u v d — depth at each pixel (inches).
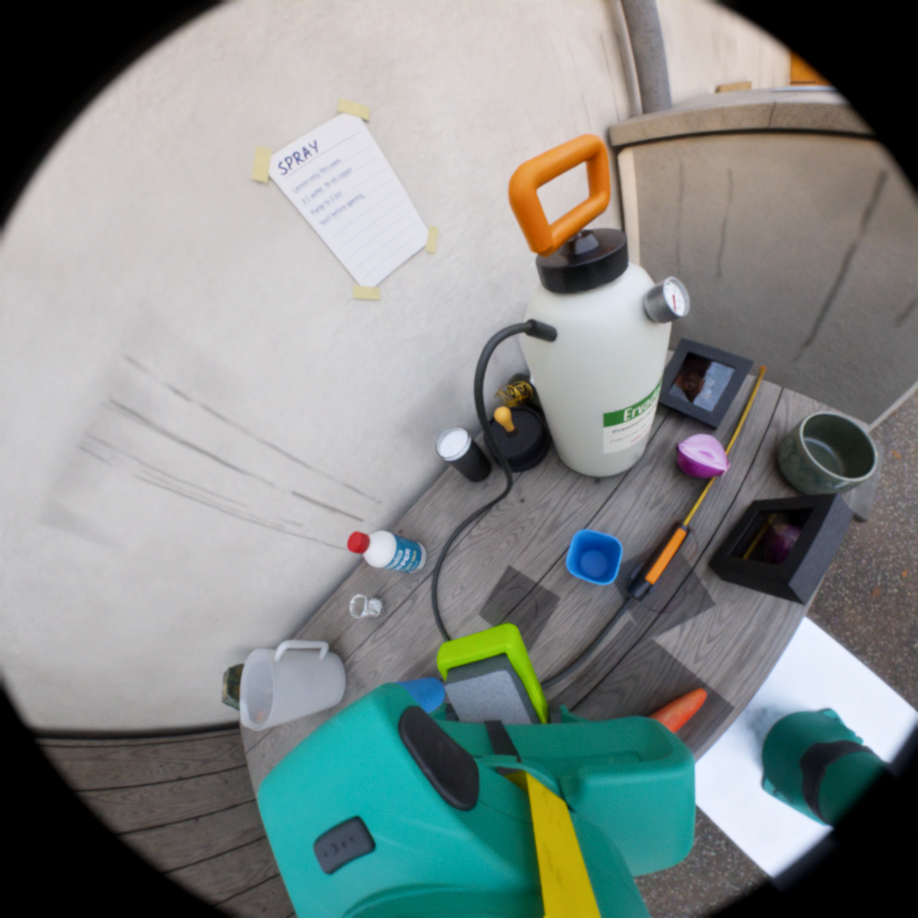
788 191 9.56
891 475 20.48
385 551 16.22
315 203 9.40
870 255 7.58
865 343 11.45
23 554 5.51
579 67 10.53
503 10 6.26
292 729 16.39
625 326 7.65
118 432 8.32
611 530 14.83
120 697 11.64
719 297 20.92
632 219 21.32
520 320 21.75
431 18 5.67
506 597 15.70
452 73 8.26
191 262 7.65
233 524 14.63
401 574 20.20
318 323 12.72
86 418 7.00
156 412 9.33
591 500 16.34
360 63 6.22
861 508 21.64
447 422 22.62
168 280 7.37
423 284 15.15
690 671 9.30
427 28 6.03
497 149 12.41
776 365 20.57
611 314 7.55
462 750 2.29
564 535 16.05
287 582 19.80
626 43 9.97
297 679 13.84
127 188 4.44
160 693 14.67
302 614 22.81
